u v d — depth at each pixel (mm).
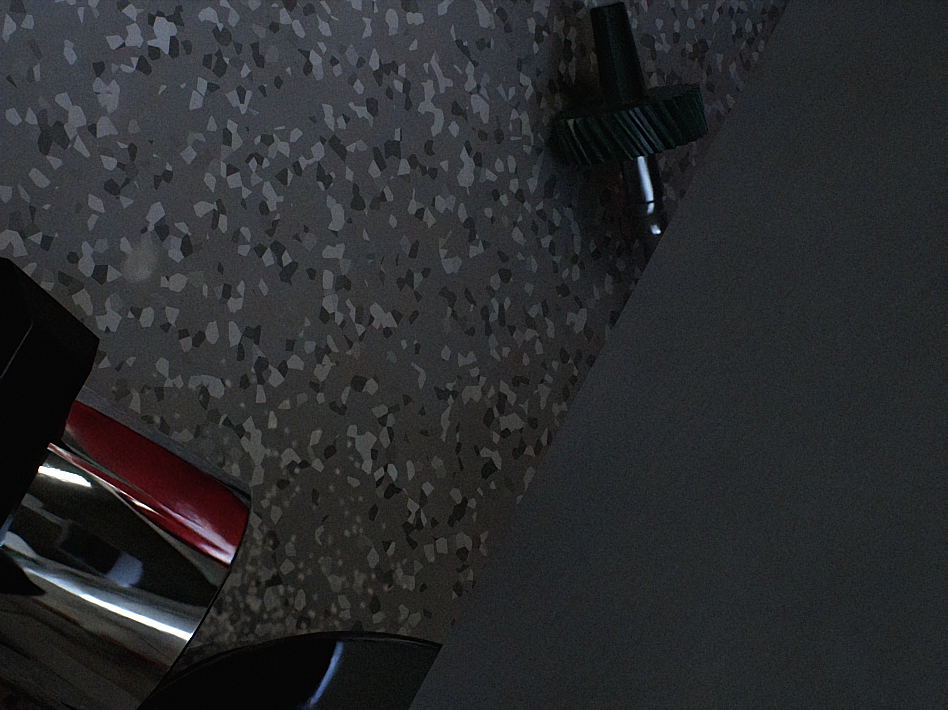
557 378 327
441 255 305
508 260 318
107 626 196
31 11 248
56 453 195
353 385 289
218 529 202
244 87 275
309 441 282
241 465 272
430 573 301
